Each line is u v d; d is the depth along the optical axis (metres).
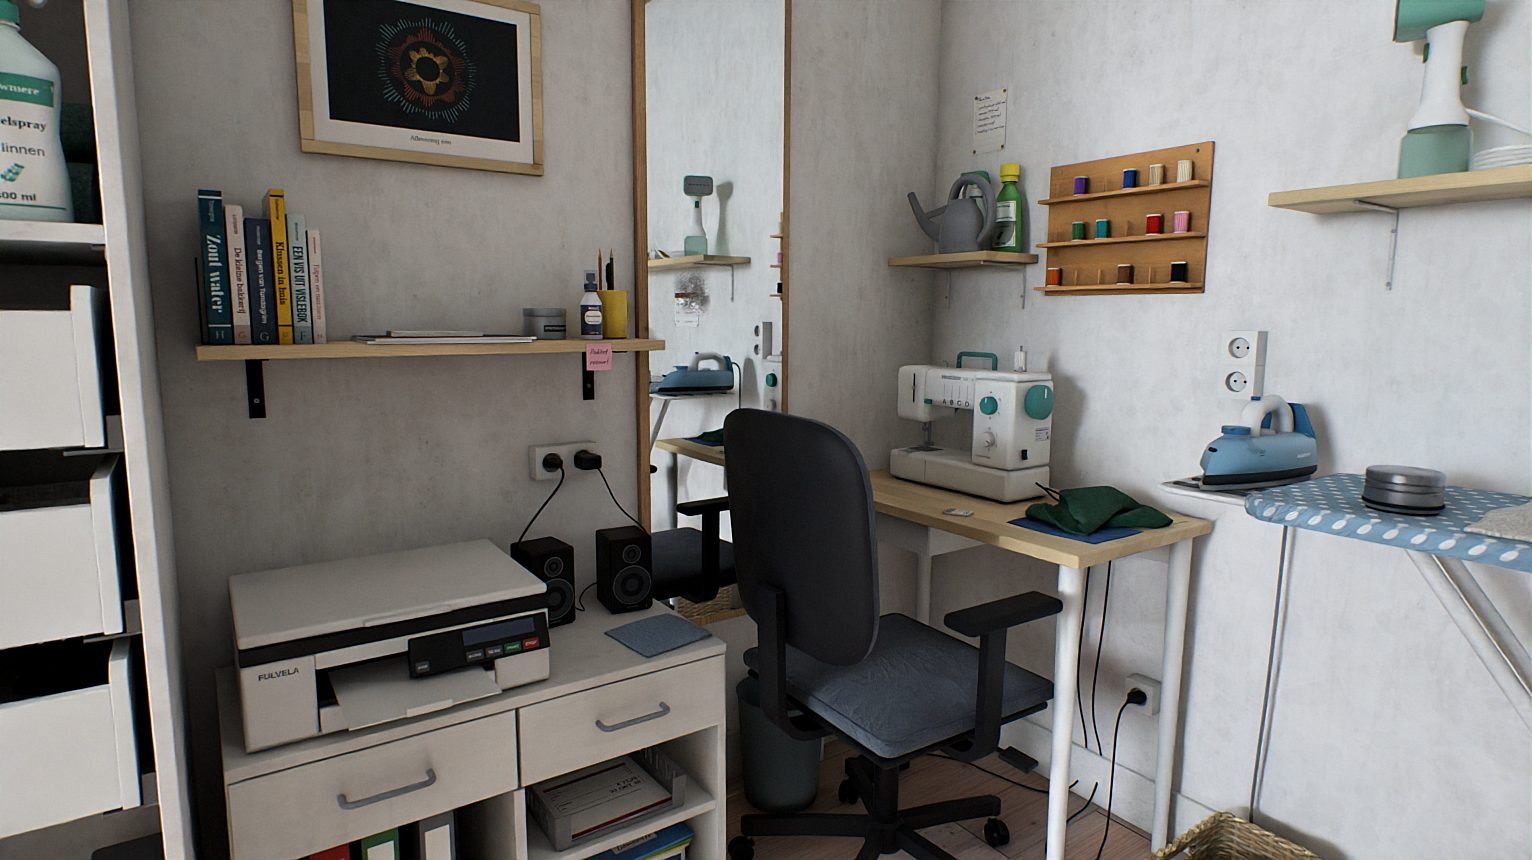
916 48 2.172
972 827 1.877
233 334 1.274
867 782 1.846
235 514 1.412
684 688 1.486
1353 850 1.532
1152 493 1.811
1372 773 1.498
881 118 2.130
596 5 1.673
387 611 1.207
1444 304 1.365
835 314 2.114
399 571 1.393
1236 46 1.604
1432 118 1.239
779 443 1.391
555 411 1.717
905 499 1.865
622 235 1.759
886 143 2.149
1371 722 1.494
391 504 1.554
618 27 1.704
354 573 1.381
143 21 1.270
